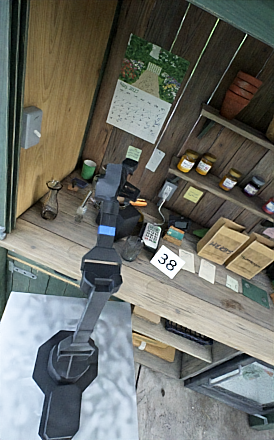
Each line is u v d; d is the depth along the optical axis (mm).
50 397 653
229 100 910
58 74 731
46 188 1086
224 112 944
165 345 1450
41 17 551
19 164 708
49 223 987
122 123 1186
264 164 1154
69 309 890
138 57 1001
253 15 367
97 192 624
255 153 1132
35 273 1055
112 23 916
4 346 728
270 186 1214
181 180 1306
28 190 920
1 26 444
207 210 1386
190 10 876
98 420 686
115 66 1041
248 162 1165
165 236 1193
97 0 739
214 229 1177
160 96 1073
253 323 1020
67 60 741
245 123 1063
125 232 1058
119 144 1258
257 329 1004
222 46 918
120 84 1080
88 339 643
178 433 1322
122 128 1202
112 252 594
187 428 1356
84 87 953
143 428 1277
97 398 723
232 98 896
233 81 897
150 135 1191
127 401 747
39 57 611
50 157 966
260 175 1191
